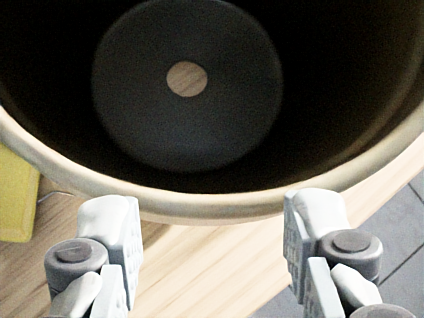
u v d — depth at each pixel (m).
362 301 0.115
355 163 0.252
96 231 0.138
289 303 1.286
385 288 1.306
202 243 0.453
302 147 0.368
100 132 0.443
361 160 0.252
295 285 0.142
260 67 0.475
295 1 0.439
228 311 0.444
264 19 0.477
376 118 0.303
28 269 0.440
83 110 0.433
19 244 0.444
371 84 0.341
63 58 0.419
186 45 0.473
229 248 0.454
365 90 0.345
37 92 0.351
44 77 0.377
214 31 0.478
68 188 0.260
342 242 0.130
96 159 0.342
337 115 0.362
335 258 0.126
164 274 0.446
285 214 0.153
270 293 0.449
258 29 0.483
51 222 0.449
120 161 0.402
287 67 0.470
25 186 0.441
